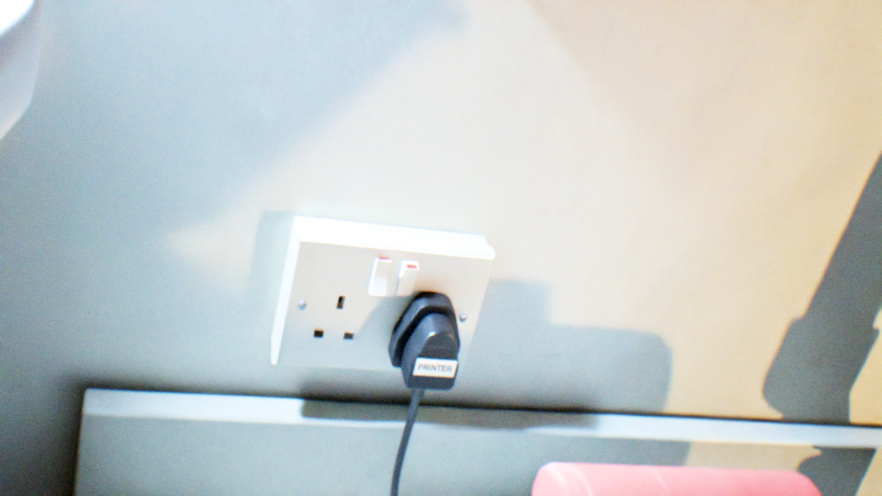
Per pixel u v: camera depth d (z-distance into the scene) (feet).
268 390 2.058
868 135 2.132
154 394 1.968
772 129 2.069
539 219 2.032
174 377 1.994
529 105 1.917
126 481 1.977
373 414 2.080
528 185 1.992
